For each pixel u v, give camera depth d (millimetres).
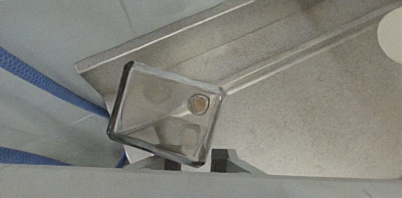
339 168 414
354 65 463
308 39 479
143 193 92
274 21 481
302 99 444
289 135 427
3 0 227
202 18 372
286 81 452
